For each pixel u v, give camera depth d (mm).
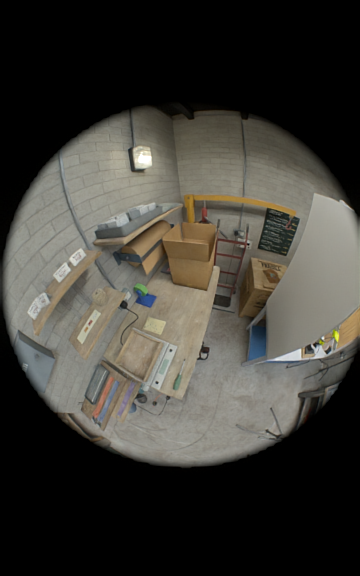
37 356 125
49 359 189
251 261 1485
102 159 270
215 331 1569
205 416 762
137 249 625
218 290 2011
